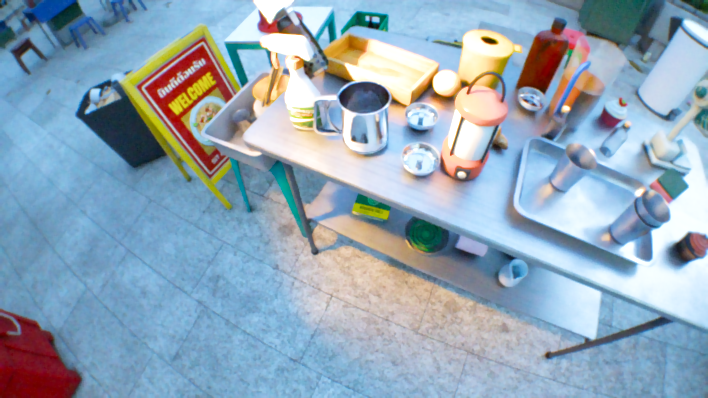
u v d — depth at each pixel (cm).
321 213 108.3
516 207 51.0
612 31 219.4
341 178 60.1
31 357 77.6
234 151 96.2
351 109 63.3
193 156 121.0
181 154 115.4
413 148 61.3
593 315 81.0
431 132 66.1
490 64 66.2
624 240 46.6
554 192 55.6
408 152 63.0
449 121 67.9
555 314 82.9
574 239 49.7
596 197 54.3
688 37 130.4
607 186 55.7
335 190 113.6
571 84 52.5
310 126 66.4
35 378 71.6
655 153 57.8
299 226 130.6
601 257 47.2
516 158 61.0
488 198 55.8
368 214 103.3
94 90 129.3
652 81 169.9
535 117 68.0
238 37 116.8
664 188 51.2
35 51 290.7
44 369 78.6
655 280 43.3
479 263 94.7
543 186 56.6
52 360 87.8
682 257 44.6
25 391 67.7
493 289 89.4
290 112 64.4
